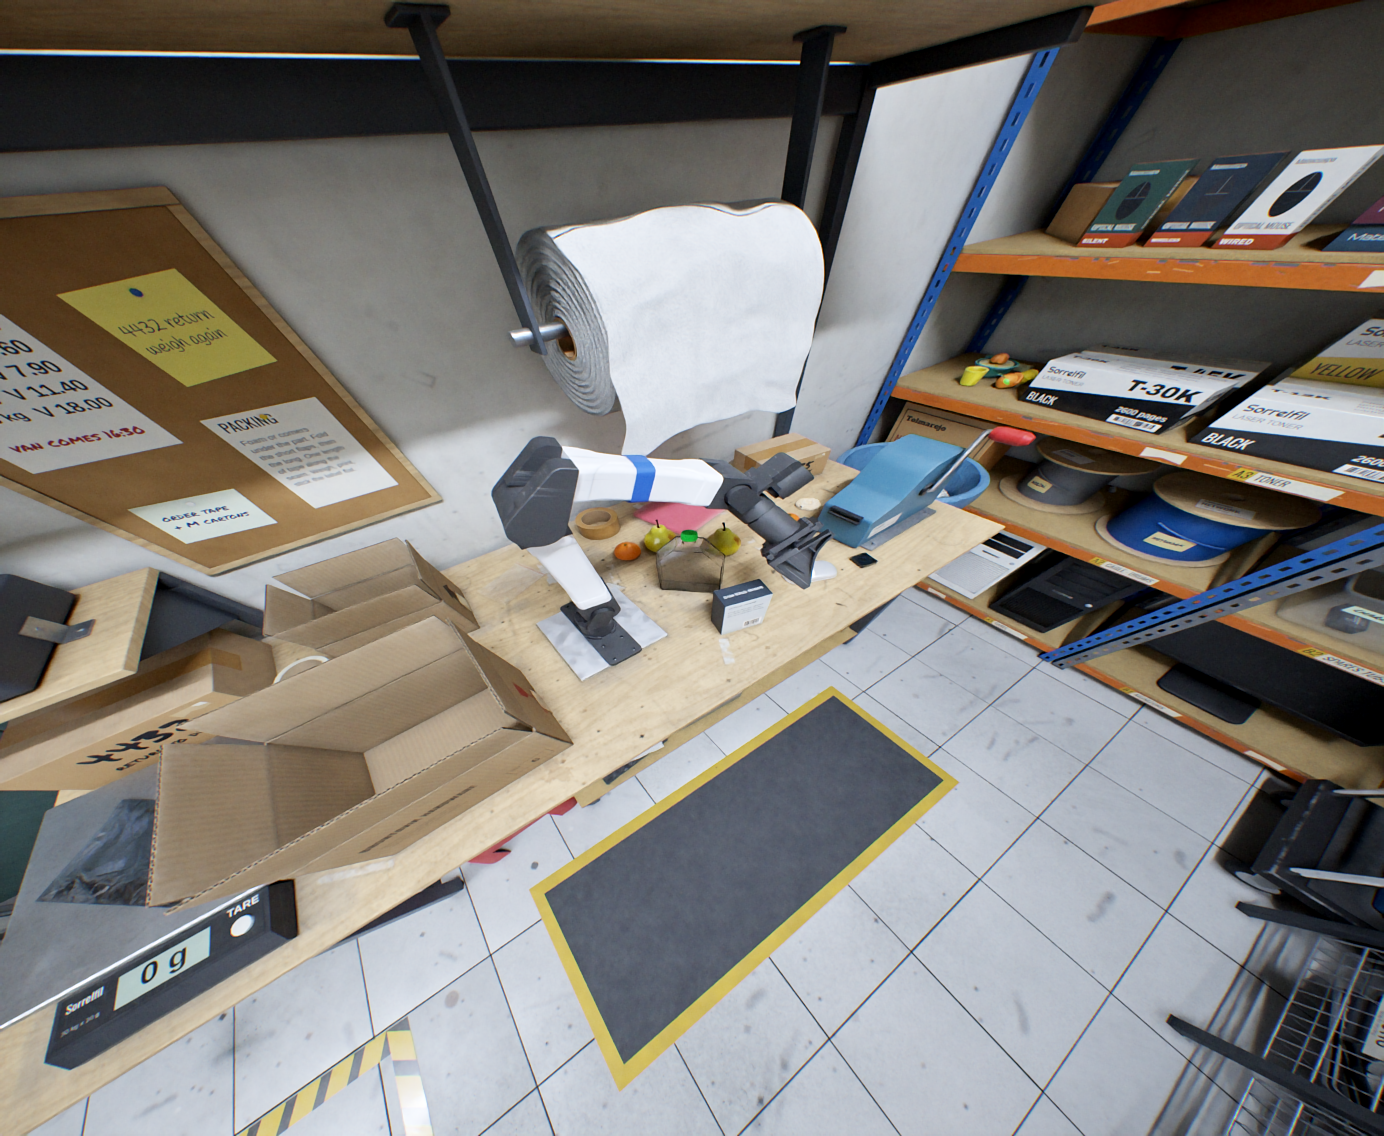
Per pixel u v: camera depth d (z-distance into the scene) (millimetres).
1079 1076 800
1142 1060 808
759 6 335
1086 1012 858
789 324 542
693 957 963
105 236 367
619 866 1105
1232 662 1131
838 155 645
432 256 499
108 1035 384
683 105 487
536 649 710
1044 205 1032
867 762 1249
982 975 909
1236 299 939
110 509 516
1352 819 942
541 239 406
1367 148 565
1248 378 855
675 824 1167
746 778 1242
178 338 436
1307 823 946
